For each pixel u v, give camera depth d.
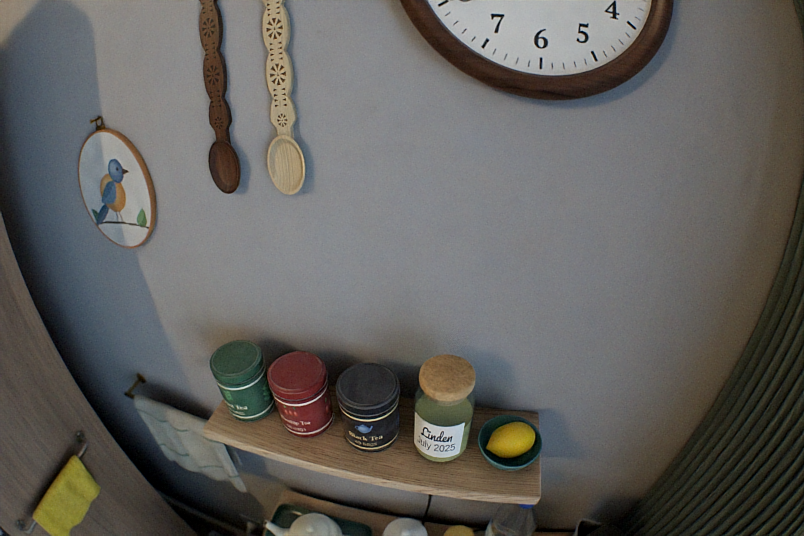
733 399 0.398
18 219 0.676
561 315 0.451
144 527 0.781
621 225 0.377
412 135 0.390
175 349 0.692
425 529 0.691
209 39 0.368
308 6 0.340
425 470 0.469
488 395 0.546
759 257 0.332
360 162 0.418
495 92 0.347
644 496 0.611
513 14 0.289
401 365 0.554
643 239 0.376
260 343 0.608
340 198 0.446
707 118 0.288
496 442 0.459
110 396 0.955
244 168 0.455
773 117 0.248
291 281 0.525
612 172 0.353
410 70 0.356
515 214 0.405
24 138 0.534
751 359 0.364
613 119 0.326
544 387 0.515
